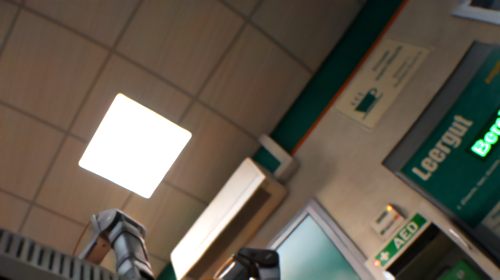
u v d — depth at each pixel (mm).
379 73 1537
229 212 2119
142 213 2742
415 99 1292
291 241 1834
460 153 1019
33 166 2475
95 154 2393
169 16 1877
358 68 1700
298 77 2086
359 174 1527
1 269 372
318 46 1945
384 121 1450
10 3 1794
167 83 2137
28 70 2061
